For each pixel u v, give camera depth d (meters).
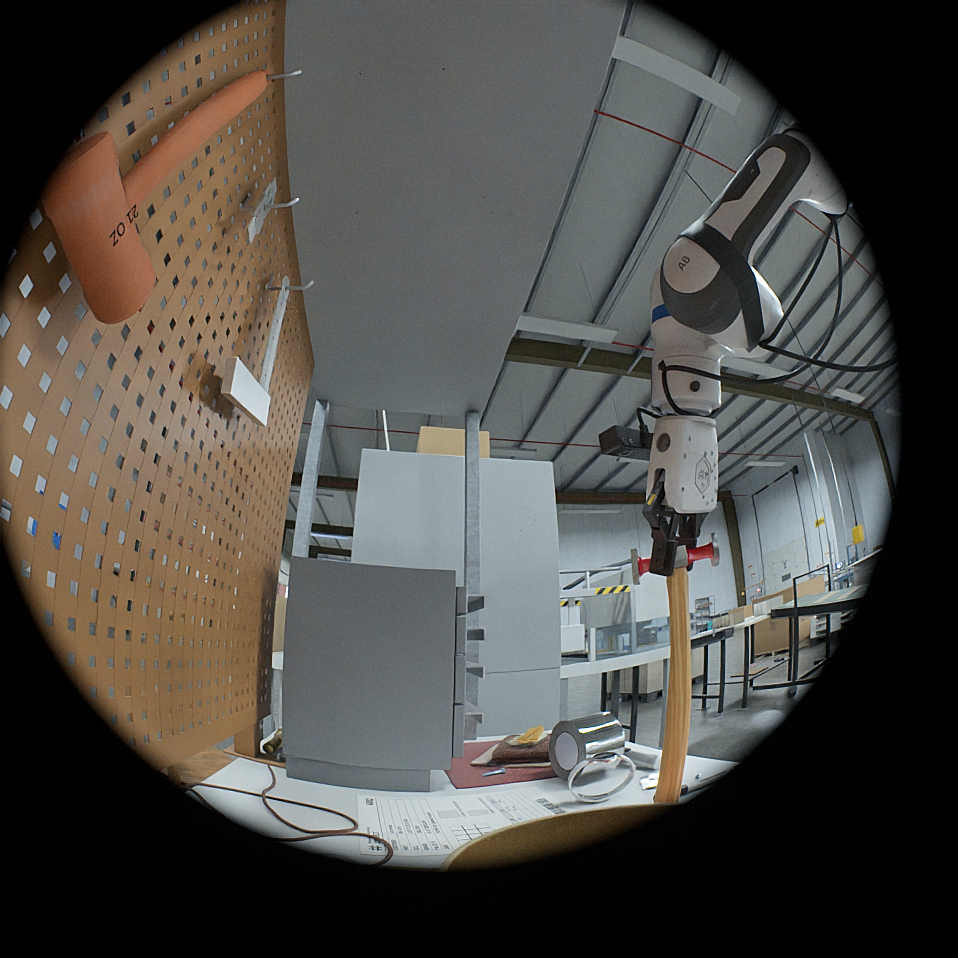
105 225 0.124
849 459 12.088
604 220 6.328
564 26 0.355
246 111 0.315
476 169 0.600
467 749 0.698
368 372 1.098
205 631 0.355
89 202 0.108
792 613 2.352
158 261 0.251
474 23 0.368
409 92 0.477
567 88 0.452
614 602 3.002
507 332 0.952
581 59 0.402
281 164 0.471
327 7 0.329
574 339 9.122
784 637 3.863
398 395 1.189
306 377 0.894
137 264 0.158
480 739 0.790
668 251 0.334
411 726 0.495
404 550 1.179
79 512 0.176
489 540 1.224
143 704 0.197
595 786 0.393
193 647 0.319
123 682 0.181
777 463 10.921
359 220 0.693
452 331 0.955
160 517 0.290
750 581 14.804
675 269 0.319
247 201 0.389
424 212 0.680
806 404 9.635
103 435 0.209
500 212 0.675
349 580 0.606
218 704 0.345
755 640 4.497
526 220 0.686
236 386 0.385
